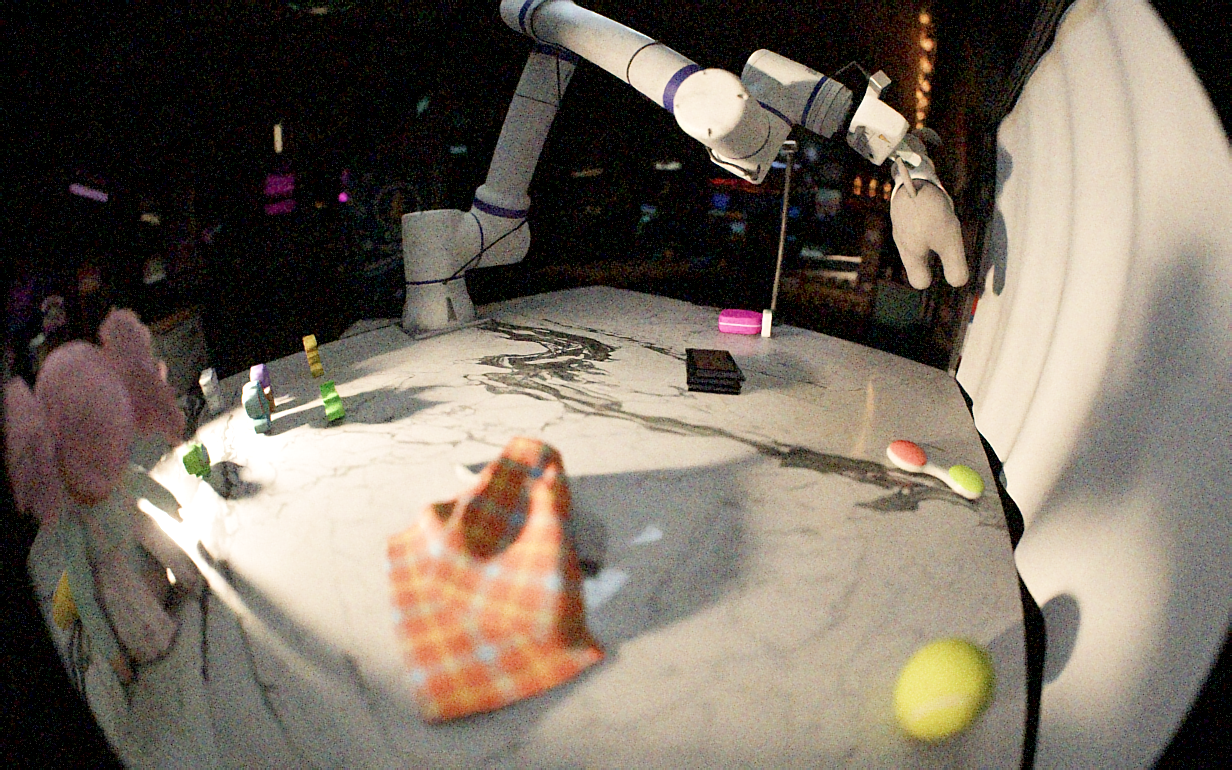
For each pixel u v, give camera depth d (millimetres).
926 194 398
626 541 279
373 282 2488
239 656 97
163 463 208
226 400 399
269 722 72
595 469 364
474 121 3958
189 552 138
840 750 115
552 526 252
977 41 645
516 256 950
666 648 192
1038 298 308
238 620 120
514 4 411
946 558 235
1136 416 90
